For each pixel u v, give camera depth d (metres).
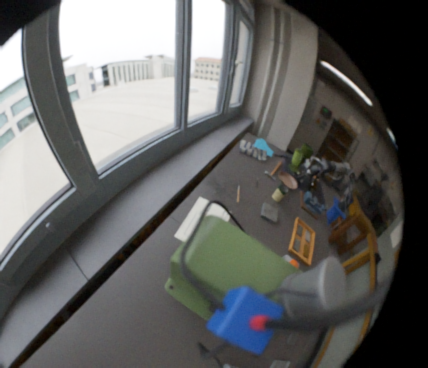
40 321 0.227
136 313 0.329
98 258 0.397
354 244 0.760
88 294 0.738
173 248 0.456
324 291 0.063
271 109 1.062
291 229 0.485
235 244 0.183
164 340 0.282
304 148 0.596
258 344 0.071
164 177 0.614
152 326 0.307
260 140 0.921
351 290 0.438
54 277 0.338
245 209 0.550
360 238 0.644
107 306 0.333
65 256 0.389
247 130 1.448
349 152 1.141
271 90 0.903
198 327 0.305
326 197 1.808
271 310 0.090
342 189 1.750
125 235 0.449
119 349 0.252
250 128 1.402
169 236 0.481
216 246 0.183
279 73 0.692
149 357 0.245
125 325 0.303
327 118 1.332
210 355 0.093
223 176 0.670
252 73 0.892
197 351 0.257
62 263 0.372
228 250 0.178
